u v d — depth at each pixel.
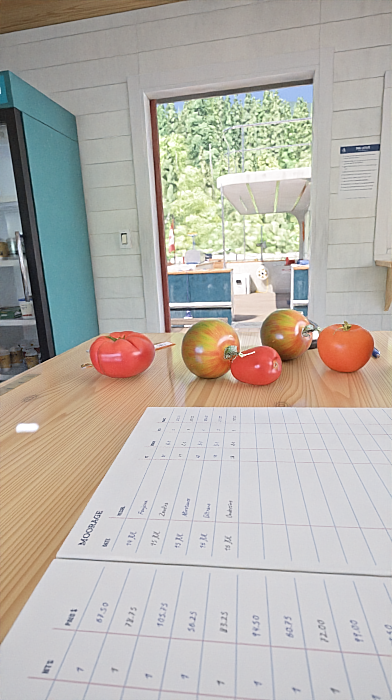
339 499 0.245
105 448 0.354
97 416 0.427
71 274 2.243
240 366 0.493
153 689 0.143
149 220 2.382
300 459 0.294
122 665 0.152
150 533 0.223
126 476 0.282
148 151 2.298
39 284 1.933
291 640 0.158
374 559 0.197
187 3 2.070
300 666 0.148
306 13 1.981
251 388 0.491
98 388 0.520
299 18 1.992
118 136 2.309
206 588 0.185
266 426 0.352
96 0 2.036
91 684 0.145
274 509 0.238
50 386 0.538
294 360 0.606
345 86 2.026
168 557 0.205
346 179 2.129
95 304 2.550
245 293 10.164
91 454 0.345
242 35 2.058
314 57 2.011
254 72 2.079
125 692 0.142
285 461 0.292
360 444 0.312
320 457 0.295
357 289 2.260
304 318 0.591
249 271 10.410
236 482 0.268
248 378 0.486
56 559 0.207
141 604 0.178
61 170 2.137
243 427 0.352
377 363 0.569
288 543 0.210
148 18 2.123
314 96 2.056
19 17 2.146
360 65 1.991
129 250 2.463
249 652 0.154
